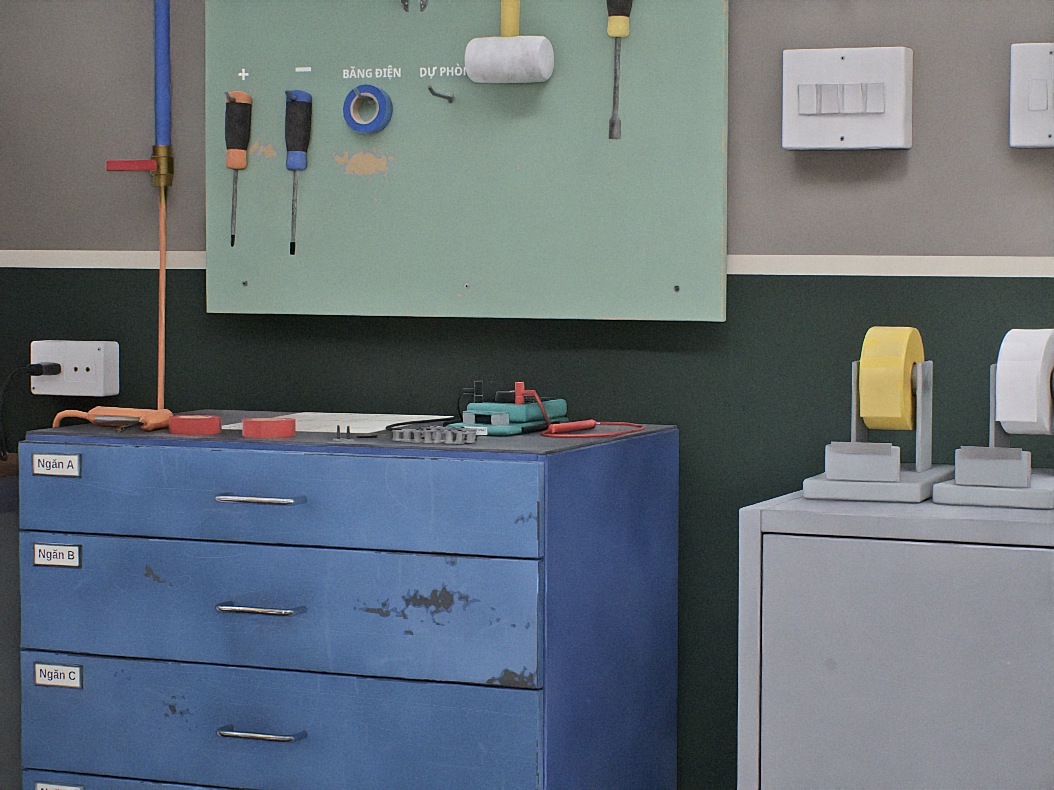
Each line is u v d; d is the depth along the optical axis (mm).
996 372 2838
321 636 2951
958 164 3102
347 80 3375
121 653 3058
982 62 3083
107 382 3556
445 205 3330
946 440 3126
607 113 3235
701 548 3258
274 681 2978
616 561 3048
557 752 2898
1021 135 3030
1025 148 3069
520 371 3343
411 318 3400
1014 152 3074
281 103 3416
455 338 3377
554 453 2869
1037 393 2817
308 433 3087
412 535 2898
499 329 3351
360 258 3382
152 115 3538
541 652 2853
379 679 2925
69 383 3569
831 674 2706
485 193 3307
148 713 3048
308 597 2955
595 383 3302
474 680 2877
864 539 2686
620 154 3231
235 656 2997
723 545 3246
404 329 3405
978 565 2638
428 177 3337
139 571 3042
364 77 3365
